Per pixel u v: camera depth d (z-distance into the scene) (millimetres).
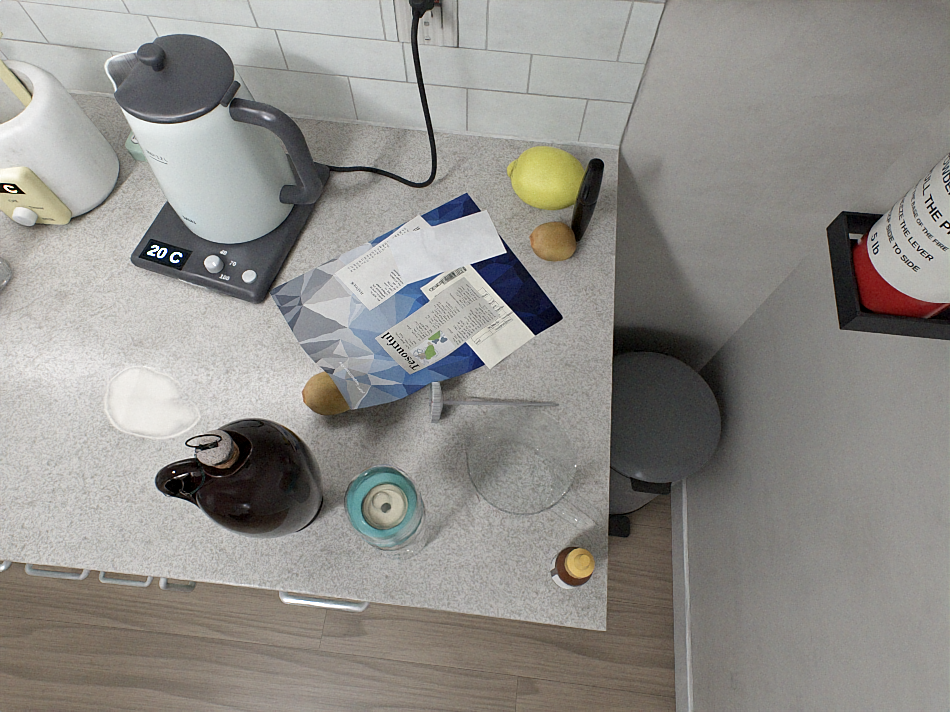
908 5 625
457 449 663
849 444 837
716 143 813
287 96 818
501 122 815
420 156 823
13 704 1361
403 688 1375
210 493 478
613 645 1414
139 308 727
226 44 754
